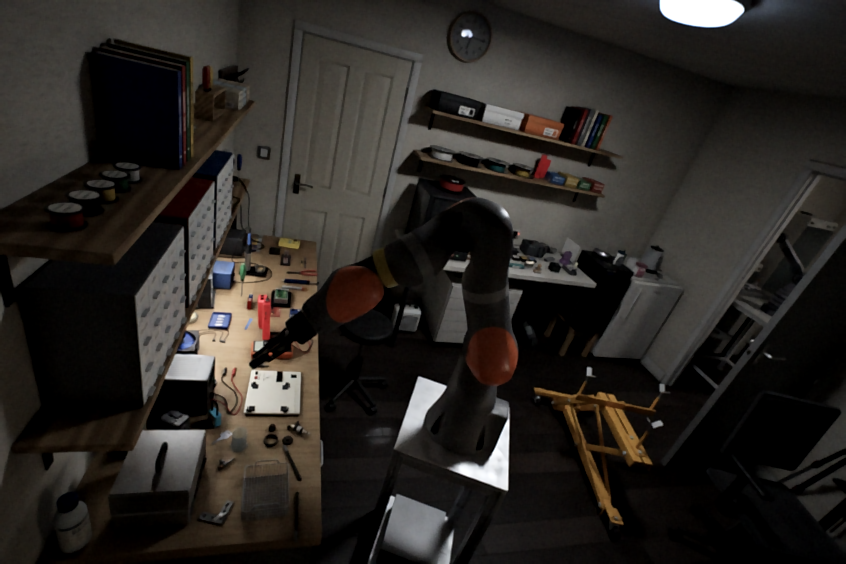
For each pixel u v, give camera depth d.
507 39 2.820
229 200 1.707
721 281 3.289
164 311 0.945
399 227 3.361
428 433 1.403
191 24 1.527
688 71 3.207
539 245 3.491
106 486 1.039
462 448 1.349
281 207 3.064
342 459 2.245
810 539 1.940
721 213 3.347
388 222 3.319
